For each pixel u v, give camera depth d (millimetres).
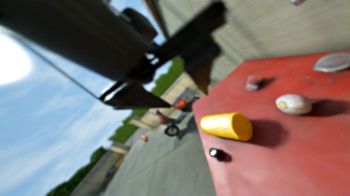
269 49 345
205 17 60
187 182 1361
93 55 55
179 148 2096
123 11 94
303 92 213
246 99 329
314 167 140
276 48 321
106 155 6376
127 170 3951
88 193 4687
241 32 353
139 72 87
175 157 1987
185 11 454
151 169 2433
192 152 1696
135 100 121
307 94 205
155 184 1894
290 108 182
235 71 528
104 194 4182
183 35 68
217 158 248
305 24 210
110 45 55
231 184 202
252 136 234
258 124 242
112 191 3625
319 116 170
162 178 1852
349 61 172
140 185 2318
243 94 357
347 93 163
